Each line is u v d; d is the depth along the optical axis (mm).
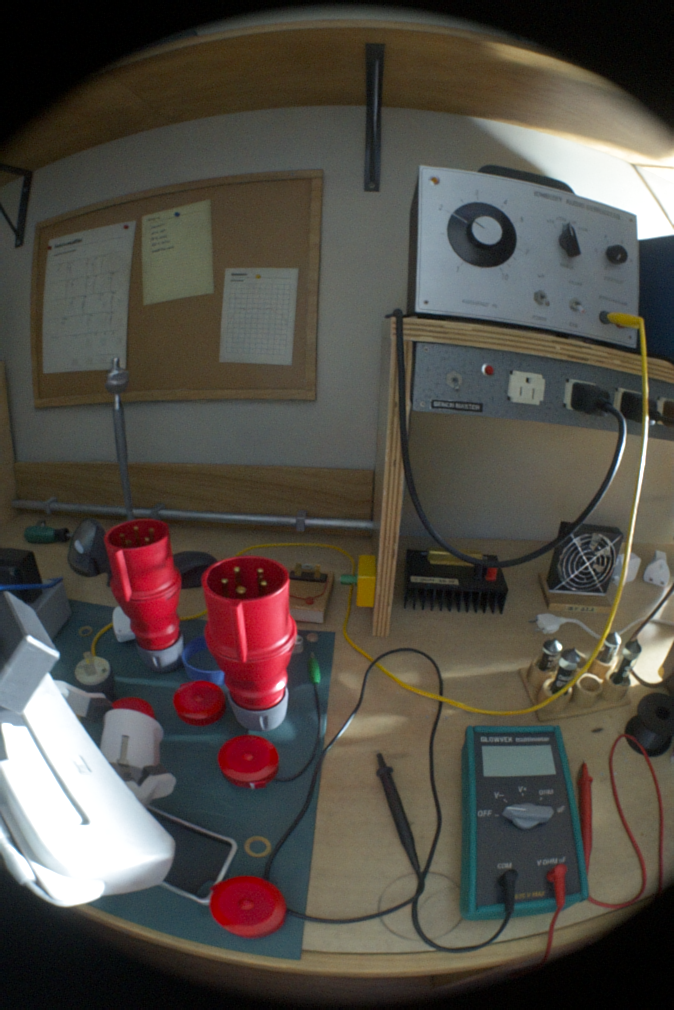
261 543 711
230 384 681
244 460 739
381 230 588
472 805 264
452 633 515
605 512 742
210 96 428
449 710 401
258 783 304
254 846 256
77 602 519
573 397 375
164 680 415
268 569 350
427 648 490
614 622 519
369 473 704
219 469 713
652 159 427
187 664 418
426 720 390
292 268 602
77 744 192
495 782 285
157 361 668
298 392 677
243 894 203
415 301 385
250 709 348
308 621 523
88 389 688
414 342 410
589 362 368
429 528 394
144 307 633
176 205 565
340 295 632
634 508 350
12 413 719
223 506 738
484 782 286
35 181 528
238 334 649
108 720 247
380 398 606
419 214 348
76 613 497
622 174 496
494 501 745
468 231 336
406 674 451
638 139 382
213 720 368
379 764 333
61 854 112
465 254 356
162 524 404
